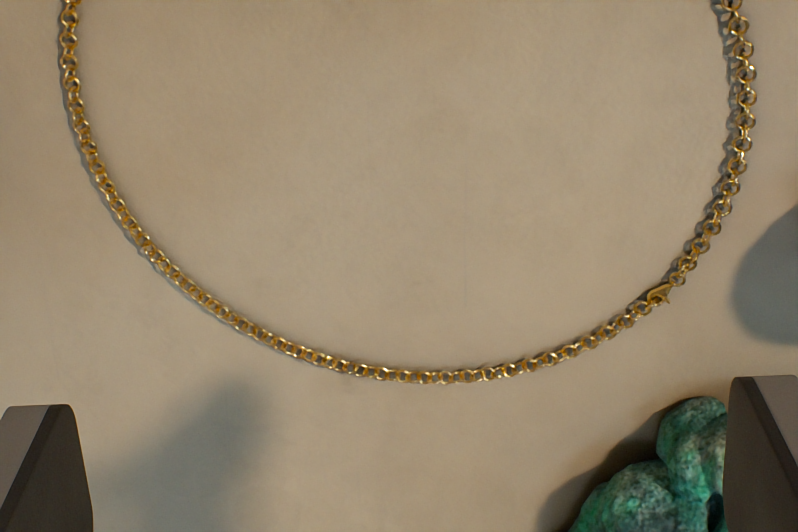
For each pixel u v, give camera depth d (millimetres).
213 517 358
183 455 346
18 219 311
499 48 264
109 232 308
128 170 297
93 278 317
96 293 319
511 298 298
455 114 274
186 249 307
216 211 299
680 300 290
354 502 345
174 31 274
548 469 326
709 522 295
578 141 272
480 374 310
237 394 330
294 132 283
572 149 274
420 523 345
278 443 338
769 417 141
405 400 321
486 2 258
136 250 310
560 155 275
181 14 272
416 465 333
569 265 290
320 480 343
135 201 301
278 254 303
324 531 353
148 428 343
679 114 265
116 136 292
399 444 330
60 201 305
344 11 265
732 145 264
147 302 318
